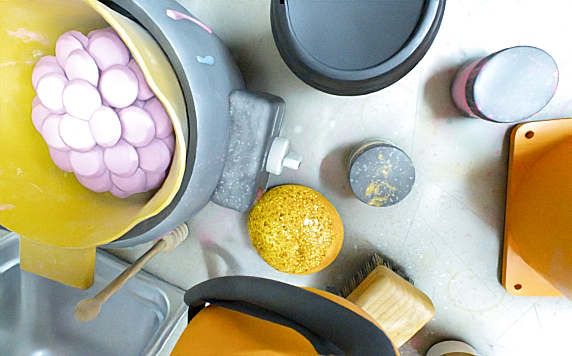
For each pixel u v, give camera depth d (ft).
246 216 0.826
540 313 0.751
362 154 0.612
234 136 0.562
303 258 0.700
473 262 0.747
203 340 0.254
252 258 0.858
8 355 1.005
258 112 0.542
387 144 0.629
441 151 0.692
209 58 0.500
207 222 0.853
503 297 0.757
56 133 0.580
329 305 0.175
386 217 0.756
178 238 0.813
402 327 0.675
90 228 0.556
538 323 0.759
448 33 0.629
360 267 0.805
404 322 0.671
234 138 0.563
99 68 0.549
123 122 0.548
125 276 0.638
